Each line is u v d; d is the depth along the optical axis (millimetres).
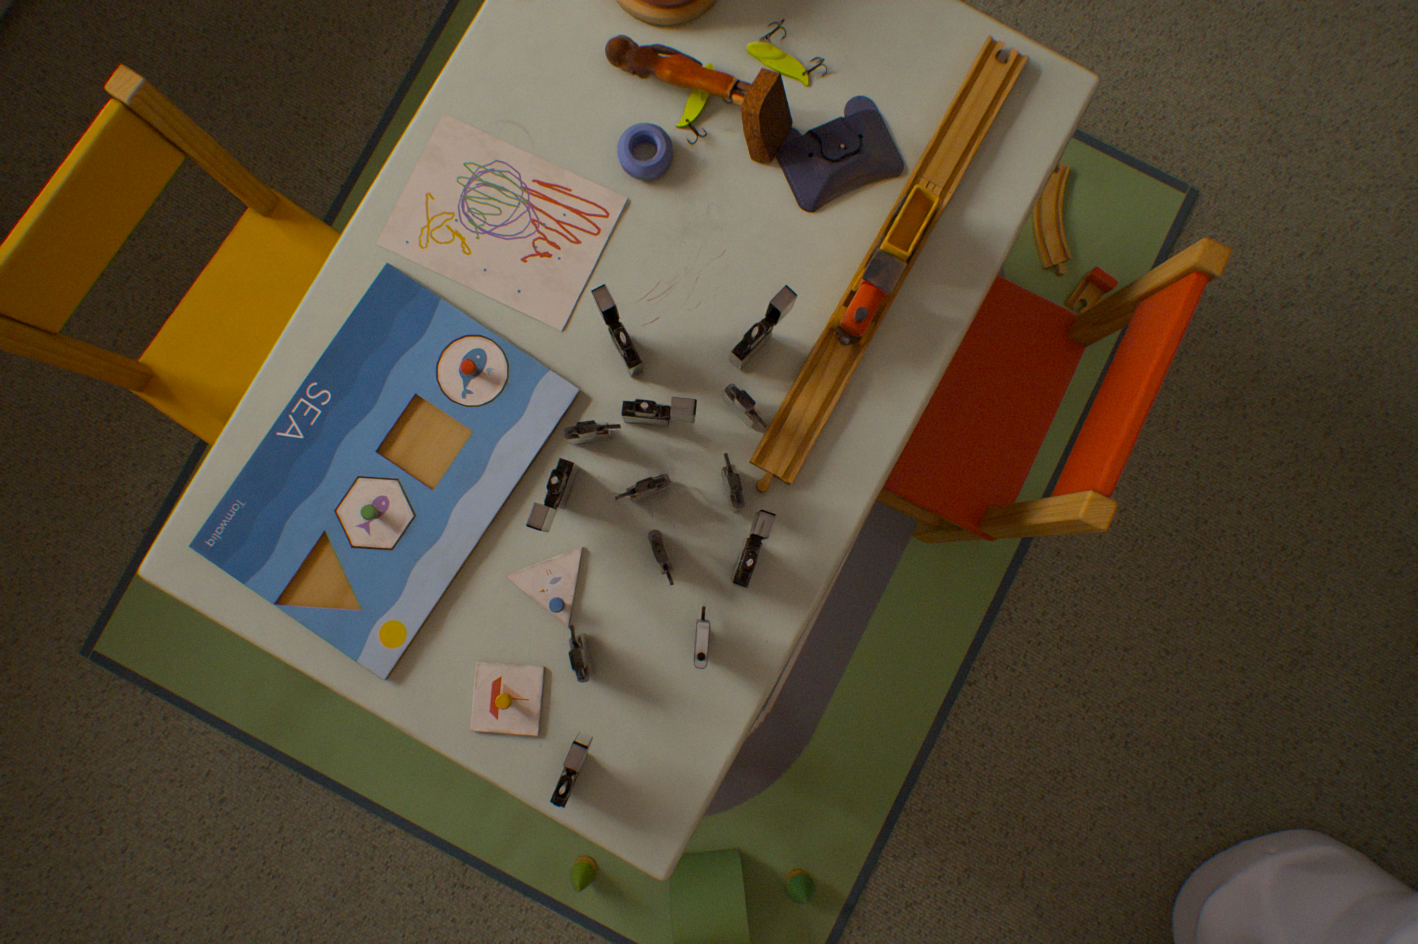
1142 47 1279
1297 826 1190
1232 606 1214
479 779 1183
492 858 1175
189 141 798
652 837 693
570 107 741
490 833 1178
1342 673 1208
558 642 705
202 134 807
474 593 708
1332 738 1200
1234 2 1286
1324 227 1259
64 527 1212
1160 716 1201
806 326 727
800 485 717
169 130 771
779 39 747
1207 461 1230
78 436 1222
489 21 747
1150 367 714
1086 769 1195
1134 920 1179
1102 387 795
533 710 695
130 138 747
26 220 715
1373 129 1272
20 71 1264
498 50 745
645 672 703
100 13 1272
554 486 680
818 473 717
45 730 1189
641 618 707
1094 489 708
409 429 714
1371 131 1271
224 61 1268
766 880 1175
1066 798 1191
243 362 944
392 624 696
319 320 725
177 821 1181
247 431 717
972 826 1187
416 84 1262
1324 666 1208
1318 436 1234
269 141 1259
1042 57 748
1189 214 1259
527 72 744
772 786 1185
